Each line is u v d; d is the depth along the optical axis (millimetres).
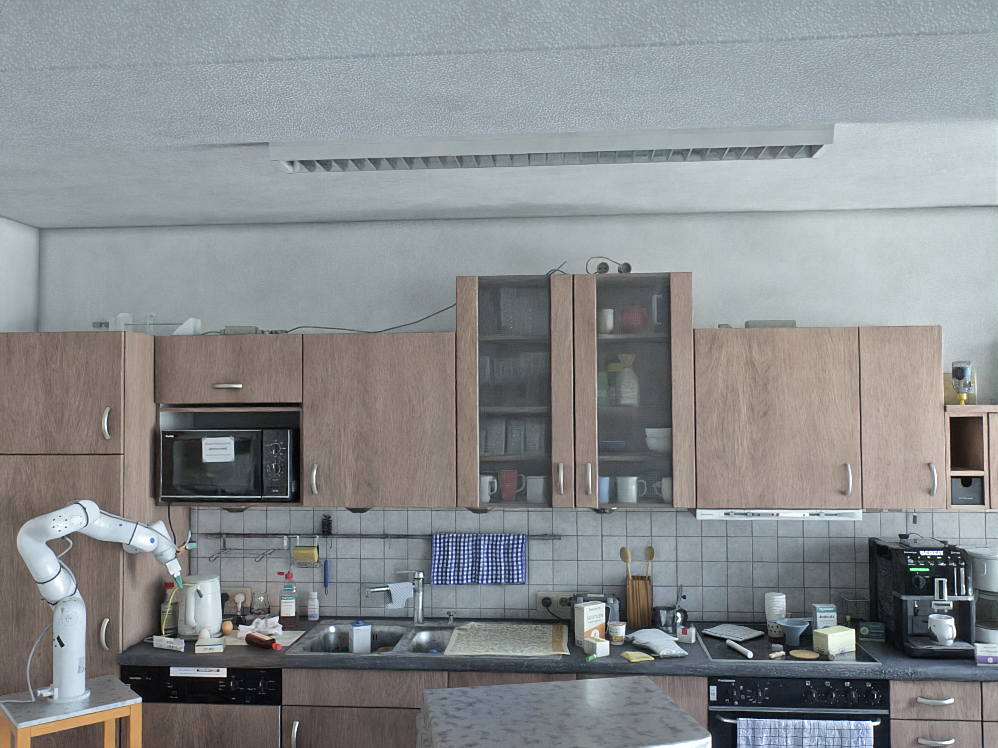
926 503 3183
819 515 3213
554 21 1442
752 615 3547
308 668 3111
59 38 1513
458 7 1456
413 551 3669
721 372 3259
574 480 3313
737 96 1667
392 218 3682
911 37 1402
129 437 3249
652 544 3589
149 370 3407
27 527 2846
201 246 3796
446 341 3349
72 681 2831
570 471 3294
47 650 3193
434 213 3590
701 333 3270
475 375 3335
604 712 2468
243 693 3125
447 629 3499
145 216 3612
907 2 1395
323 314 3741
